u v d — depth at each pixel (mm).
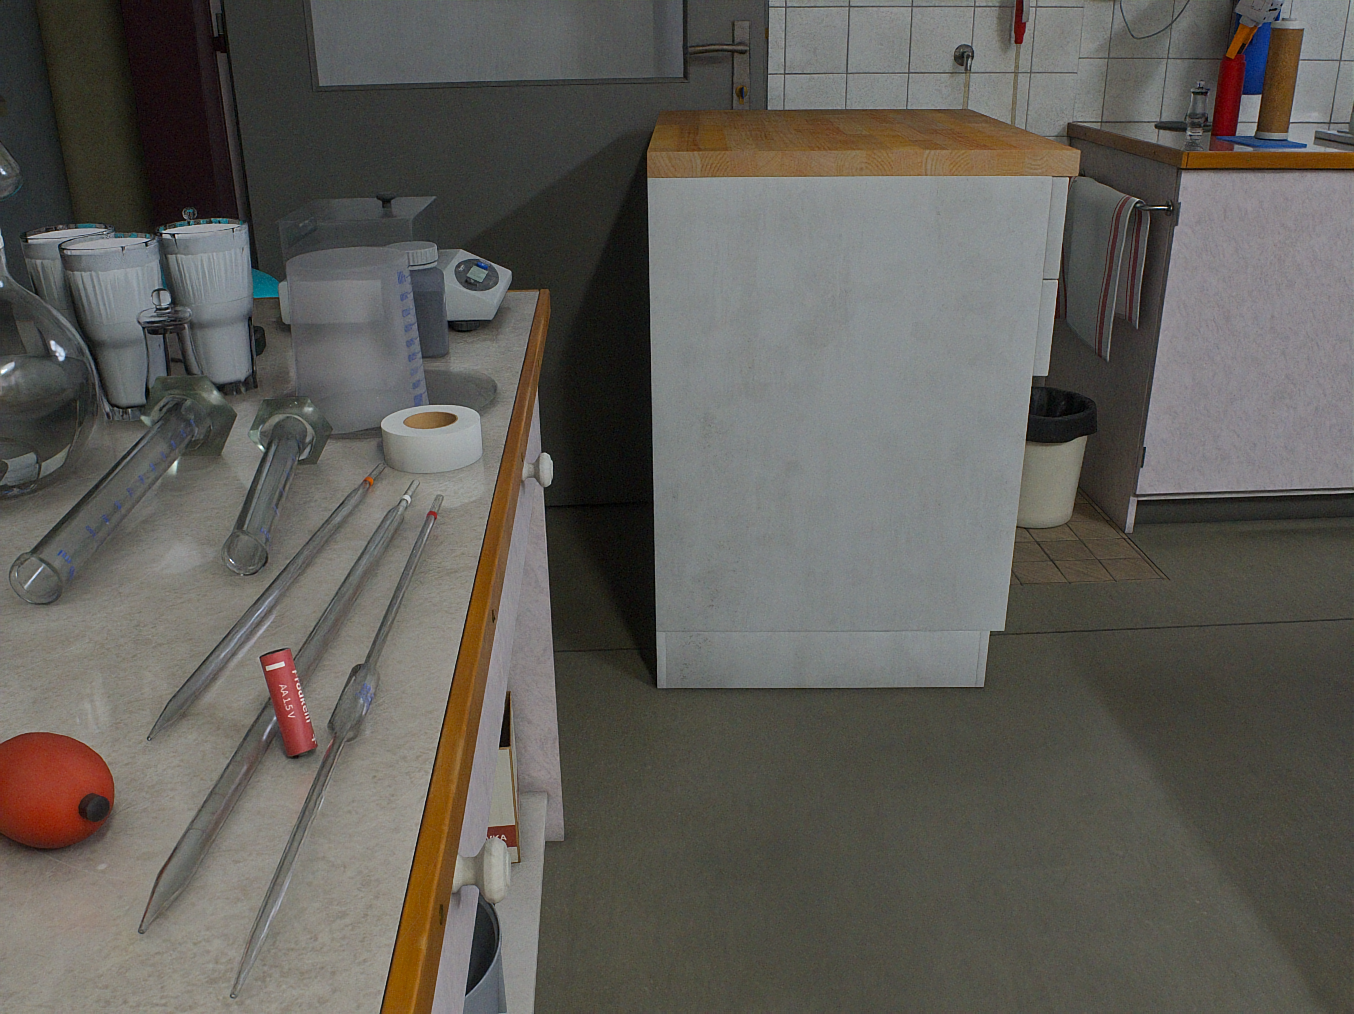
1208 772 1860
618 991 1463
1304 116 2945
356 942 438
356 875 473
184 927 445
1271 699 2051
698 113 2379
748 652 2085
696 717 2032
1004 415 1906
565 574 2549
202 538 778
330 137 2502
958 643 2071
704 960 1510
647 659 2214
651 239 1805
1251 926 1542
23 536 784
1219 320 2499
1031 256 1805
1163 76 2891
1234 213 2409
